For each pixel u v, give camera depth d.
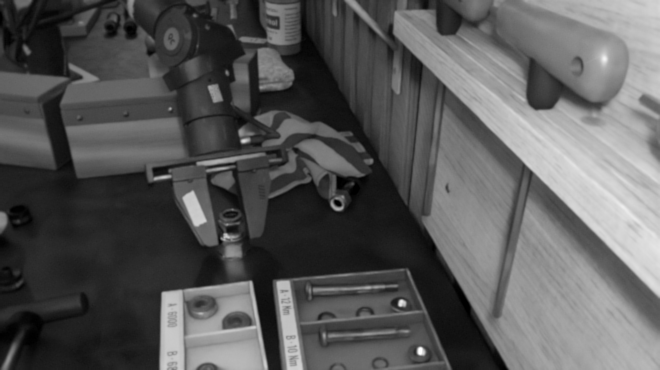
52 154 0.753
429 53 0.368
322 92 1.022
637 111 0.248
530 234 0.349
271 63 1.046
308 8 1.366
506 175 0.373
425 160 0.637
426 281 0.581
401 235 0.650
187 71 0.596
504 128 0.278
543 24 0.255
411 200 0.698
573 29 0.237
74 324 0.521
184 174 0.590
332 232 0.653
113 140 0.733
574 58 0.234
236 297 0.552
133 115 0.721
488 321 0.419
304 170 0.742
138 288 0.565
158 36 0.620
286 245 0.630
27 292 0.557
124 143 0.739
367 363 0.484
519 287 0.368
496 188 0.389
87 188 0.727
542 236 0.336
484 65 0.325
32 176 0.752
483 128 0.401
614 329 0.276
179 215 0.678
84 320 0.526
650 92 0.240
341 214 0.685
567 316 0.316
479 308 0.433
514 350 0.382
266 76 1.002
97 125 0.718
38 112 0.721
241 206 0.624
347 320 0.511
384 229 0.660
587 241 0.293
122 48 1.229
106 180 0.745
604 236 0.209
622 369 0.272
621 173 0.218
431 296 0.562
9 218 0.649
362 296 0.556
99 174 0.751
